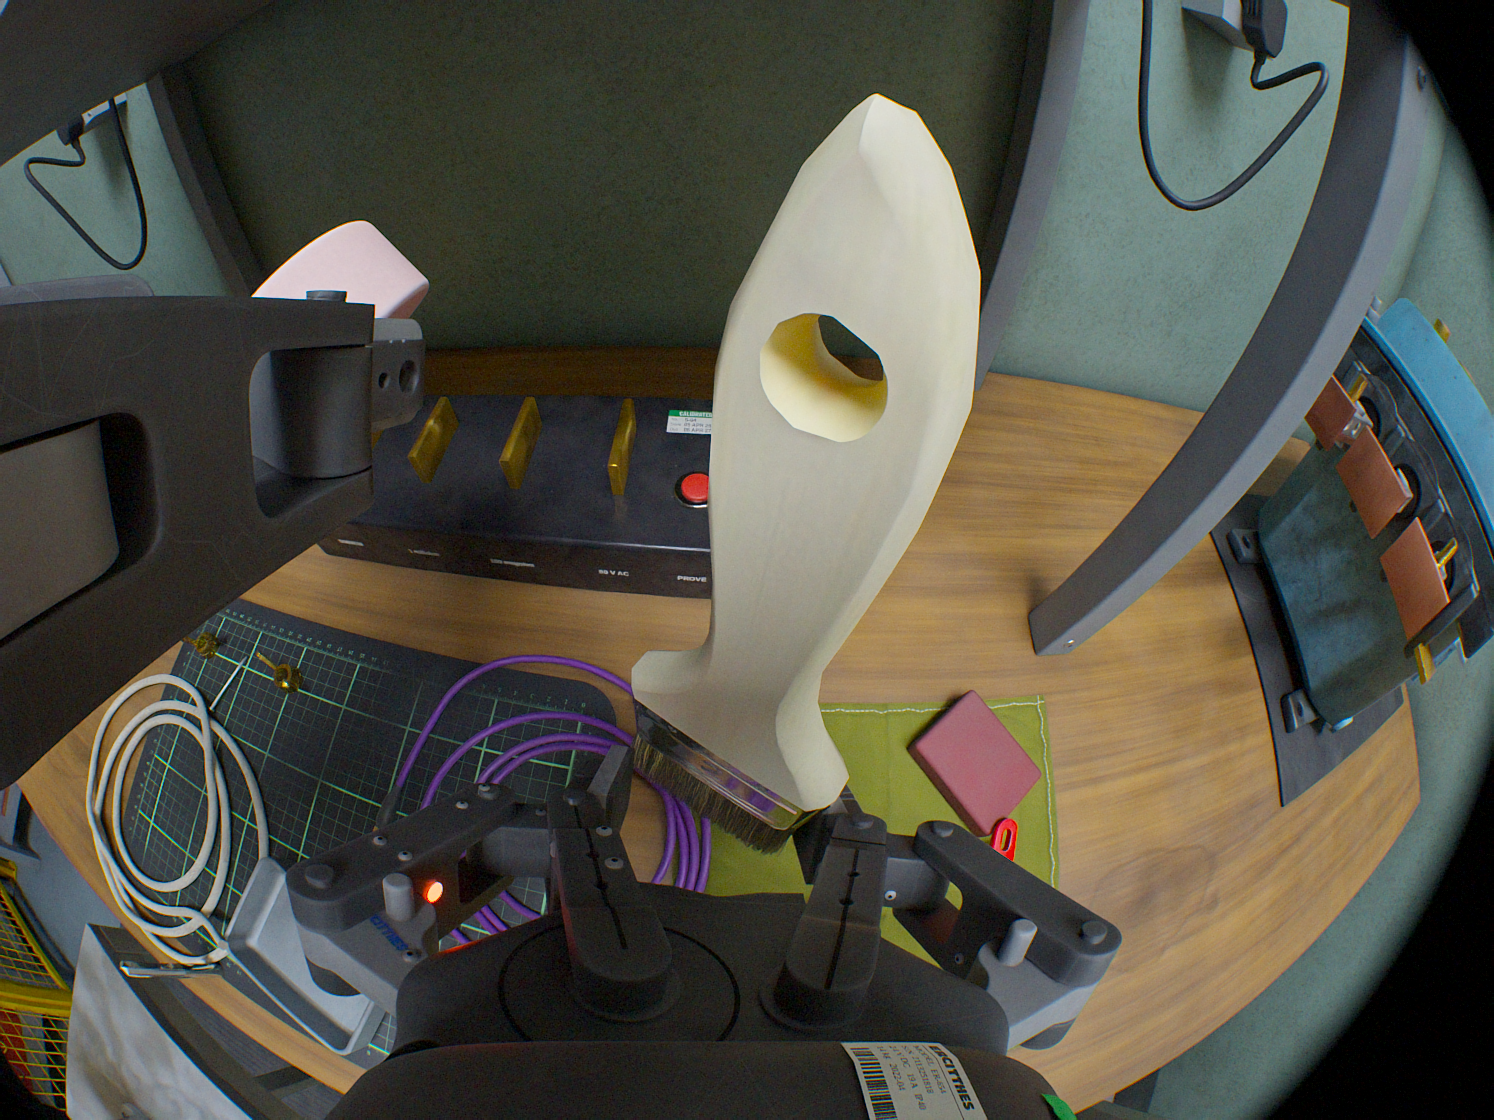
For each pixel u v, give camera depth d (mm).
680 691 87
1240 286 256
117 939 144
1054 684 238
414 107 303
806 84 272
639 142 325
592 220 380
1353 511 121
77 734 217
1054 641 235
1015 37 199
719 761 100
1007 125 254
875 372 428
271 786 222
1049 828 184
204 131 288
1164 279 295
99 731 219
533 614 302
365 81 281
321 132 312
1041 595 278
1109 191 260
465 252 411
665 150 328
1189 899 116
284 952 152
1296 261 63
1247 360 99
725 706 78
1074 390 406
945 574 297
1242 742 166
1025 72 209
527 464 304
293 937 160
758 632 59
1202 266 265
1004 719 231
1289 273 68
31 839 473
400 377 90
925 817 205
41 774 179
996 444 365
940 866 74
